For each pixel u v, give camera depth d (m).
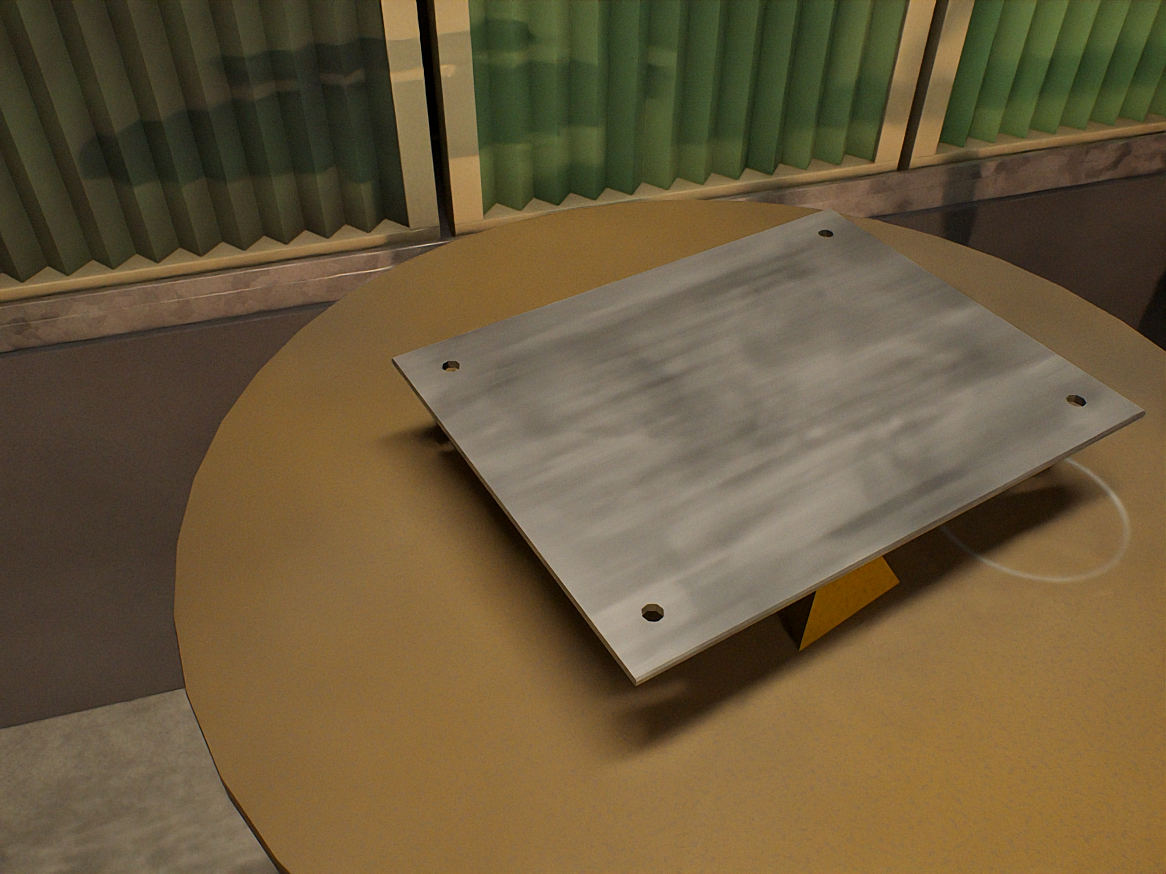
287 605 0.417
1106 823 0.347
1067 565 0.433
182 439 1.057
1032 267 1.247
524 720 0.377
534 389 0.437
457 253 0.618
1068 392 0.436
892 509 0.384
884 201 1.129
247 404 0.512
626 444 0.411
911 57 1.033
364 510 0.457
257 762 0.364
